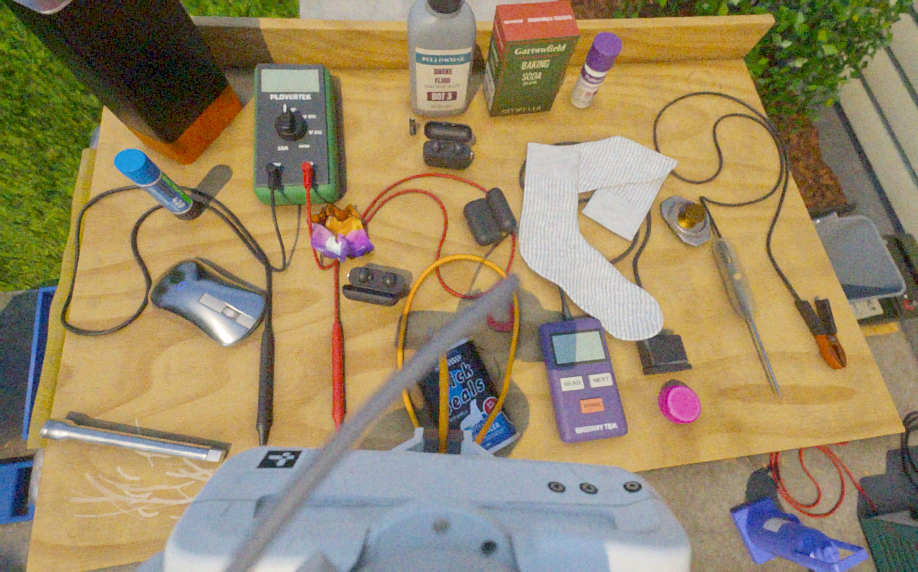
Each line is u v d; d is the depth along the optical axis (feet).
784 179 1.921
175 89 1.427
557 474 0.656
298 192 1.531
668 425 1.496
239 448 1.329
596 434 1.392
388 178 1.708
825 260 1.800
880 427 1.582
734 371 1.591
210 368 1.397
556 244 1.673
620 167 1.809
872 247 4.170
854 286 4.360
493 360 1.503
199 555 0.453
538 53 1.587
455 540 0.484
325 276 1.541
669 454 1.464
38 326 3.141
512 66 1.618
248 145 1.686
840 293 1.754
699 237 1.741
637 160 1.805
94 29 1.138
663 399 1.492
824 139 5.647
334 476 0.602
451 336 0.264
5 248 4.168
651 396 1.524
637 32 1.895
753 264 1.757
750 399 1.561
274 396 1.388
